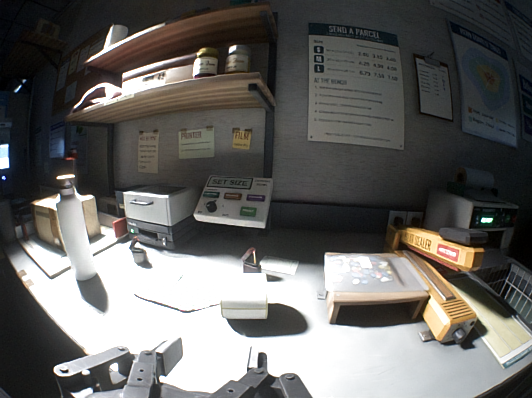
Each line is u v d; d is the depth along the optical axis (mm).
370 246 666
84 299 277
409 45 638
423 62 625
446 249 283
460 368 144
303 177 830
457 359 164
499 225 412
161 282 411
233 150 854
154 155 919
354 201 813
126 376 71
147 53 683
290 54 743
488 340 162
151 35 545
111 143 895
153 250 564
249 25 573
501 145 613
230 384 69
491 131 612
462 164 691
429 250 342
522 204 618
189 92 525
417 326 274
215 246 645
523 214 623
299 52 736
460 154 686
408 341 245
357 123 752
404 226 496
